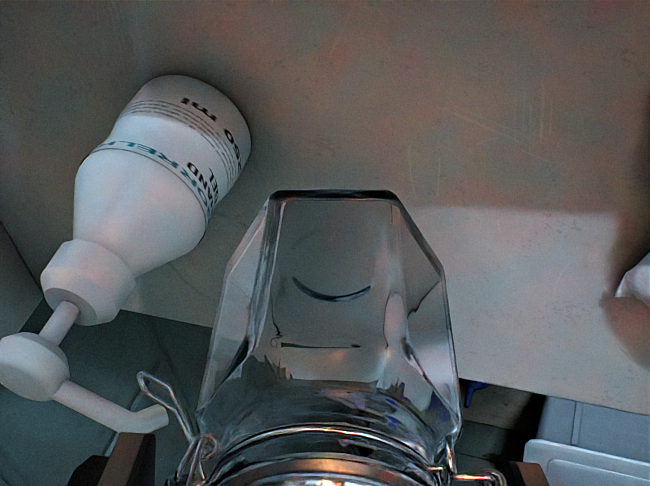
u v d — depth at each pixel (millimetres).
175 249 349
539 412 1906
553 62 309
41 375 289
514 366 460
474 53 317
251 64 359
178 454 887
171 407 190
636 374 429
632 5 282
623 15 286
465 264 410
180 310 536
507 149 347
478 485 150
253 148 399
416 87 339
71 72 402
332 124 370
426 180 376
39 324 614
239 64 362
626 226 356
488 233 388
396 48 328
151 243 336
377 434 147
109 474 145
